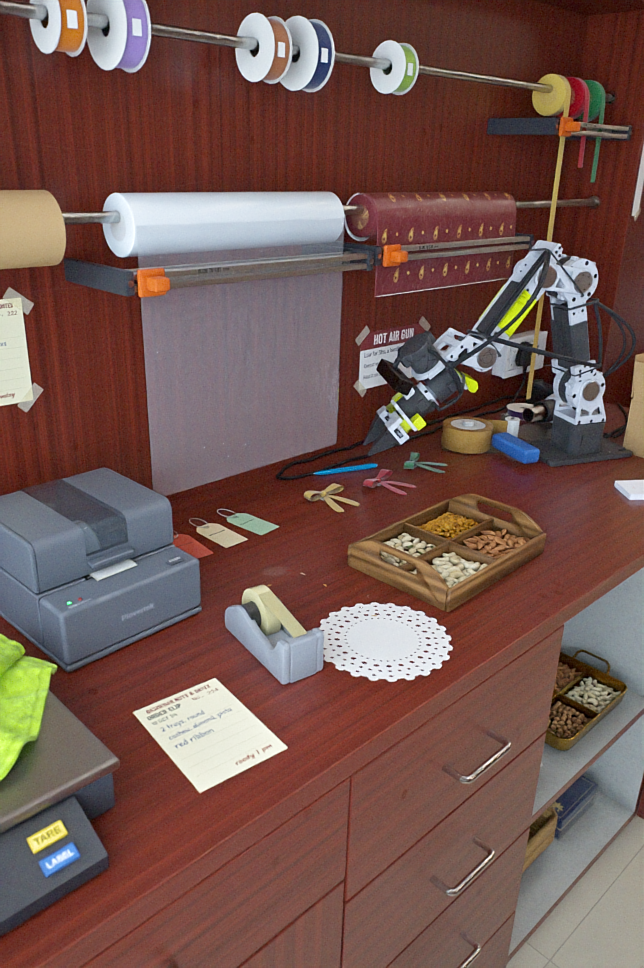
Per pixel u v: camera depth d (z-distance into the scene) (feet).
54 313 3.729
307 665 3.038
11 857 2.097
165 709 2.860
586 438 5.359
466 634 3.375
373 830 2.950
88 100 3.545
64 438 3.961
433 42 4.947
